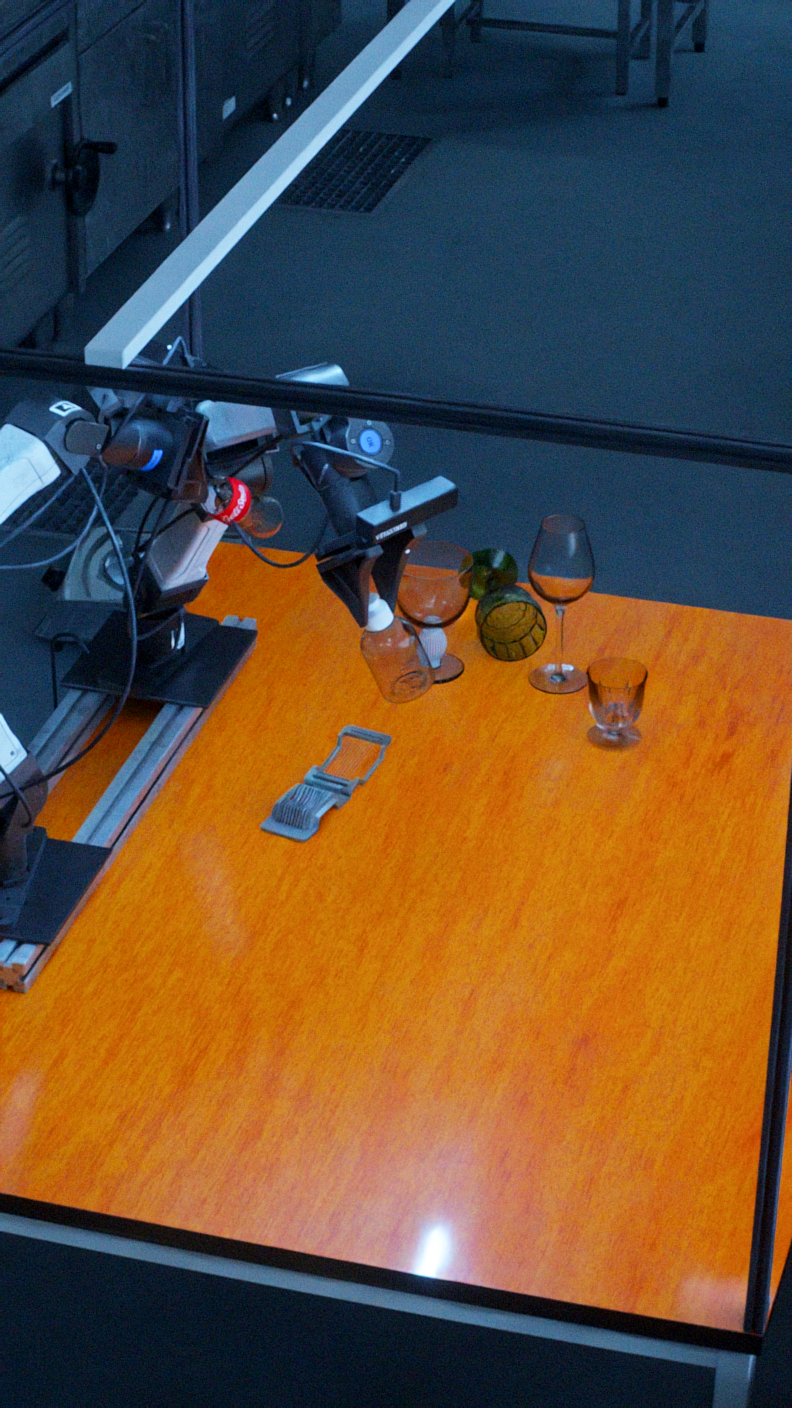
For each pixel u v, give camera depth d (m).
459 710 3.922
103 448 3.321
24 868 3.490
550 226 7.470
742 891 3.574
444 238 7.401
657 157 7.885
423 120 8.114
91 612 5.642
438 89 8.327
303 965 3.450
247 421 3.521
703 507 6.191
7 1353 4.080
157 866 3.619
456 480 6.290
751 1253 2.879
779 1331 4.119
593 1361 4.072
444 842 3.663
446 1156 3.162
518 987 3.415
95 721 3.875
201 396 2.591
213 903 3.554
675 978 3.428
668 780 3.780
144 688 3.856
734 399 6.627
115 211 6.856
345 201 7.626
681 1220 3.073
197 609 4.146
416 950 3.475
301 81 8.311
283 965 3.450
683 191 7.679
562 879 3.596
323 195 7.671
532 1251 3.034
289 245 7.363
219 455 3.626
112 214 6.841
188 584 3.828
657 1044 3.324
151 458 3.396
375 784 3.773
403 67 8.485
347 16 8.880
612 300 7.082
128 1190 3.114
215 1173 3.138
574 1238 3.051
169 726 3.823
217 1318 4.146
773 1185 2.832
